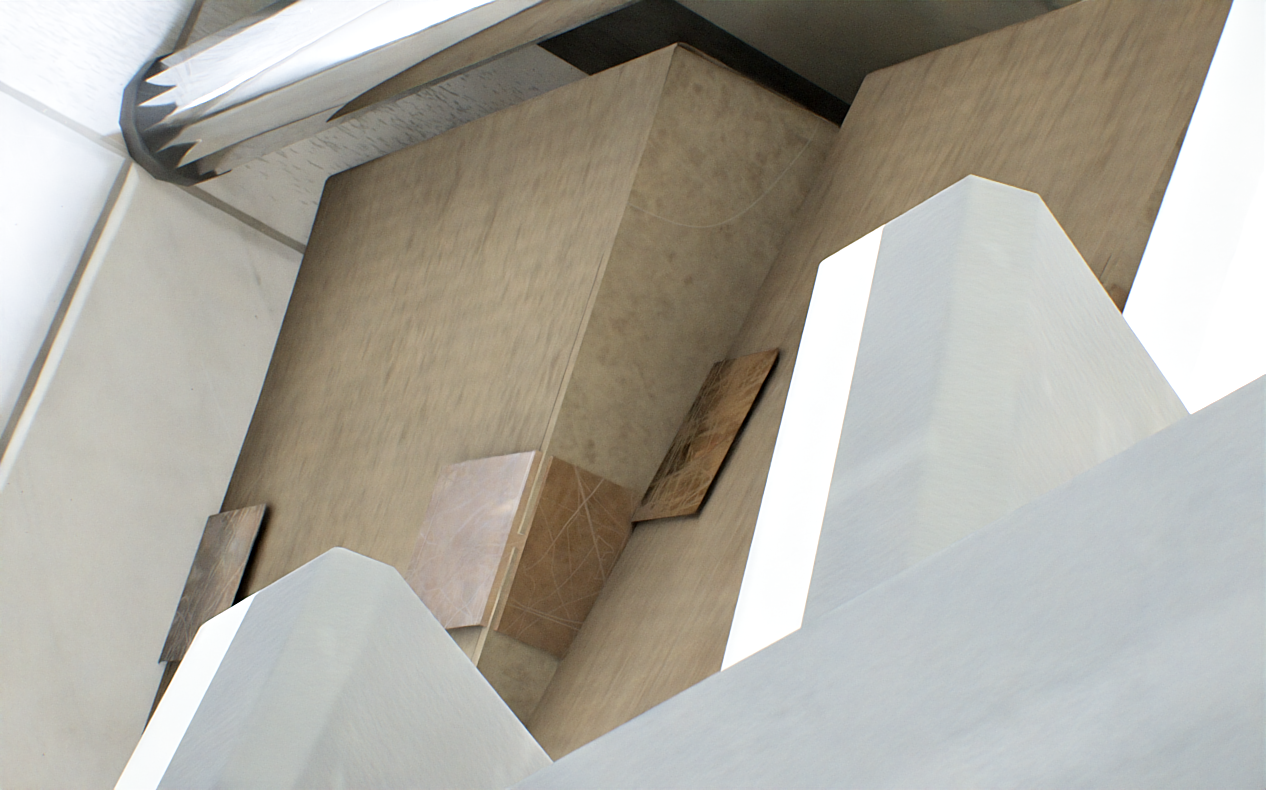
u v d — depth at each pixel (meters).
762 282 0.970
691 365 0.958
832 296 0.143
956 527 0.117
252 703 0.144
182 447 1.147
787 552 0.121
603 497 0.943
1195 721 0.072
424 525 0.986
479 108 1.205
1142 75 0.849
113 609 1.132
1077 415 0.133
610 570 0.941
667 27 1.162
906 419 0.125
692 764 0.083
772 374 0.928
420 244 1.080
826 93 1.163
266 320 1.164
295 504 1.090
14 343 1.125
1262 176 0.429
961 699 0.078
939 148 0.922
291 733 0.142
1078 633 0.077
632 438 0.948
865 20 1.099
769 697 0.083
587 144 0.994
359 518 1.040
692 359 0.959
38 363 1.128
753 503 0.890
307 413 1.112
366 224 1.129
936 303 0.134
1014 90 0.904
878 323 0.136
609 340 0.948
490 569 0.935
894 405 0.127
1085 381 0.136
